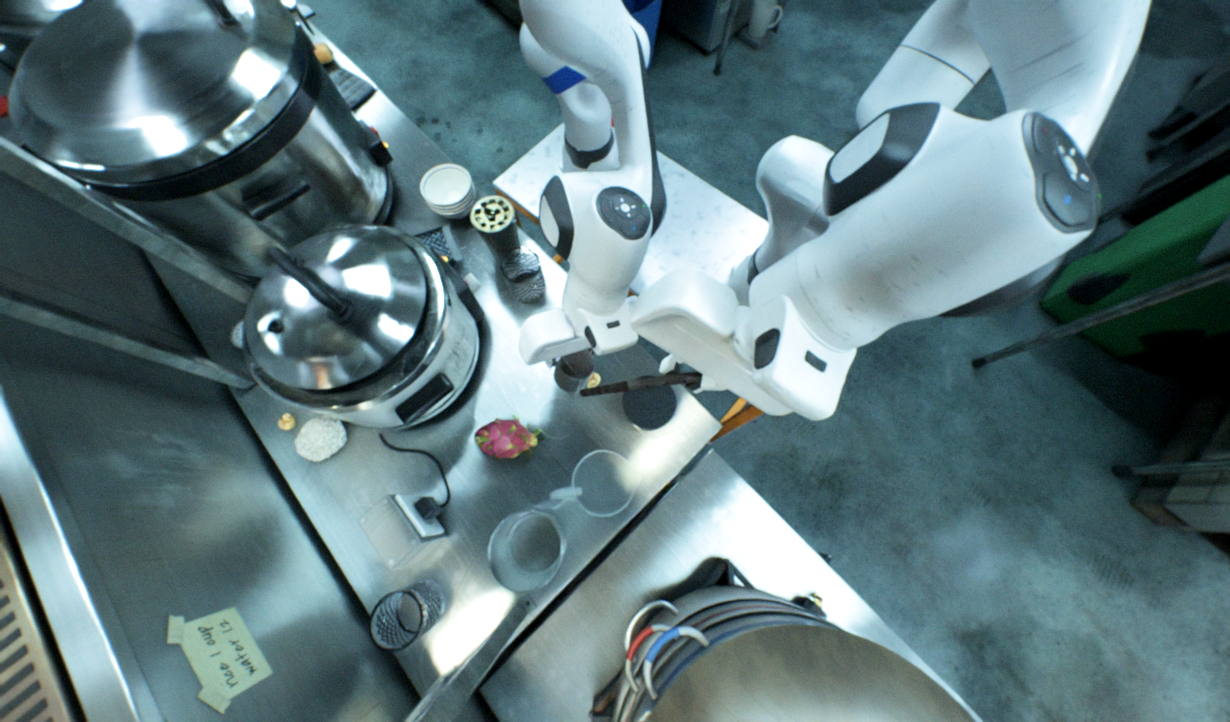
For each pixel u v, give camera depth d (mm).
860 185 279
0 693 383
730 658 493
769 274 323
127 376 671
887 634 853
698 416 831
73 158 600
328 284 596
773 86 2224
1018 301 311
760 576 893
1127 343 1618
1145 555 1444
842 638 503
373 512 667
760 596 711
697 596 756
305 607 634
